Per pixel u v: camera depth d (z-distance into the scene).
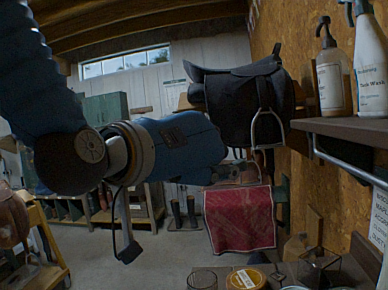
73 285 1.680
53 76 0.200
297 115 0.889
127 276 1.833
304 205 1.116
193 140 0.361
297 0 0.836
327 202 0.802
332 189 0.752
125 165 0.260
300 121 0.473
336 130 0.297
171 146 0.330
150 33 2.880
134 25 2.500
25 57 0.183
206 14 2.368
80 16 2.175
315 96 0.798
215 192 1.568
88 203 2.961
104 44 2.992
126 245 0.254
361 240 0.506
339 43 0.578
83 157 0.203
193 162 0.346
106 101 2.834
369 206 0.501
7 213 1.267
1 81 0.172
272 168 0.748
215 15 2.355
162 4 2.037
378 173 0.453
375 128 0.202
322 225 0.846
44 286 1.399
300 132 0.894
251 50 2.622
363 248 0.488
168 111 2.963
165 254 2.176
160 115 2.985
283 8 1.058
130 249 0.246
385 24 0.354
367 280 0.436
